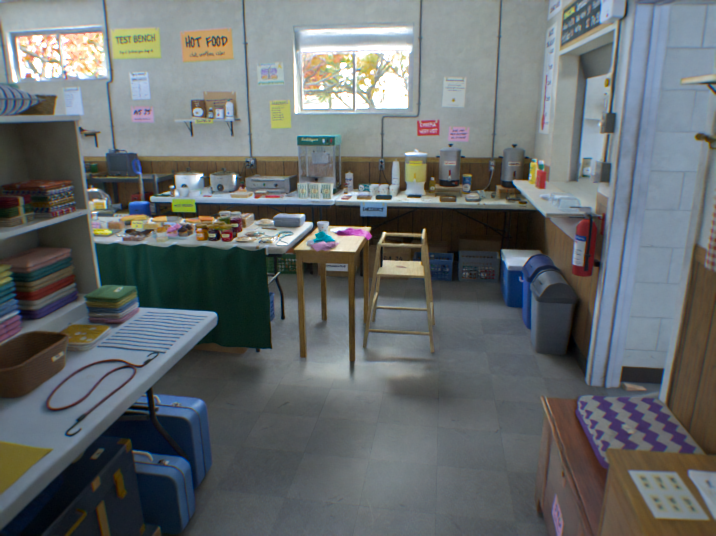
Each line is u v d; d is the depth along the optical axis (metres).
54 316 1.922
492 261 4.807
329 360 3.361
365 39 5.151
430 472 2.301
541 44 4.897
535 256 3.907
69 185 1.974
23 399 1.477
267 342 3.346
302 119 5.448
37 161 2.037
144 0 5.369
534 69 4.966
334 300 4.433
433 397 2.914
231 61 5.401
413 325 3.903
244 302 3.306
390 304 4.332
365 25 5.100
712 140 1.570
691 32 2.514
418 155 4.958
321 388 3.019
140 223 3.712
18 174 2.010
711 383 1.669
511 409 2.786
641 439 1.615
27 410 1.421
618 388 2.979
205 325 2.011
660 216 2.772
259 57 5.345
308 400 2.893
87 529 1.459
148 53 5.511
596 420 1.723
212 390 3.000
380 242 3.438
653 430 1.658
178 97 5.593
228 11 5.268
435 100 5.189
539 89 4.967
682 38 2.528
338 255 3.179
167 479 1.879
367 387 3.027
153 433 2.138
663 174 2.713
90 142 5.896
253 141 5.594
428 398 2.904
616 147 2.671
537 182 4.064
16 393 1.474
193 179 5.384
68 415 1.400
